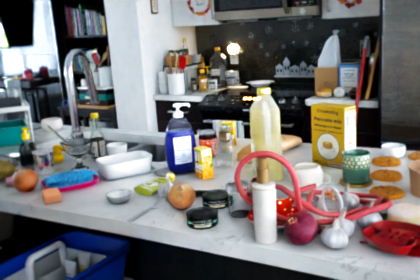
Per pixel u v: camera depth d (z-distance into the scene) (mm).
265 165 1248
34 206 1651
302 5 3432
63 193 1751
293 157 2010
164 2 3975
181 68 3817
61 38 4710
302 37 3899
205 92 3884
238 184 1294
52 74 4765
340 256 1193
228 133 2114
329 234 1217
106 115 4135
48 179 1799
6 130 2477
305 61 3928
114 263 1771
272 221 1266
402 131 2948
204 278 1726
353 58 3745
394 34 2856
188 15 3971
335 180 1715
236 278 1660
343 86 3340
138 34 3757
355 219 1308
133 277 1892
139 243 1840
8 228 2054
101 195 1707
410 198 1521
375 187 1584
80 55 2179
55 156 2120
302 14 3444
